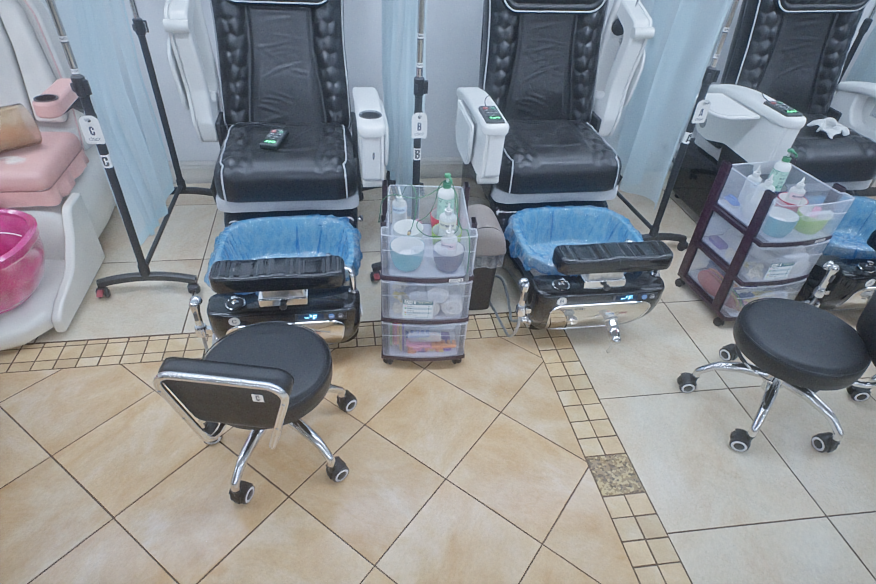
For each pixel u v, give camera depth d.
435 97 3.237
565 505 1.800
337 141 2.471
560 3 2.511
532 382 2.207
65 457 1.853
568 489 1.844
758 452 2.004
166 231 2.912
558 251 2.045
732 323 2.555
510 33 2.552
